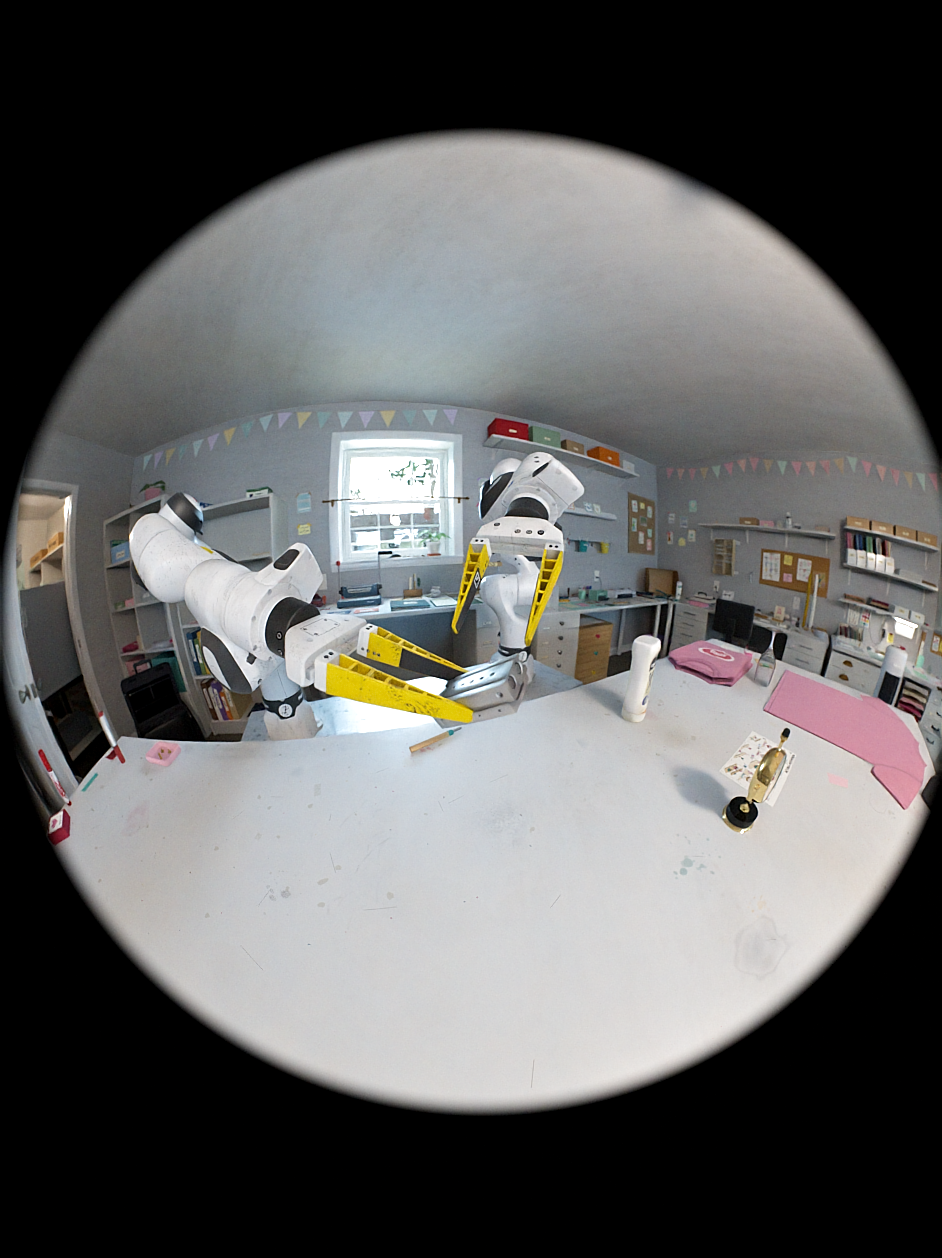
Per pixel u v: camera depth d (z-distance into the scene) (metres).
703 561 2.449
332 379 1.173
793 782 0.225
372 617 1.413
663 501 2.817
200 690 1.263
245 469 1.335
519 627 0.921
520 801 0.367
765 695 0.525
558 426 2.154
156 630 1.115
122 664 0.828
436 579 2.120
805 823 0.138
